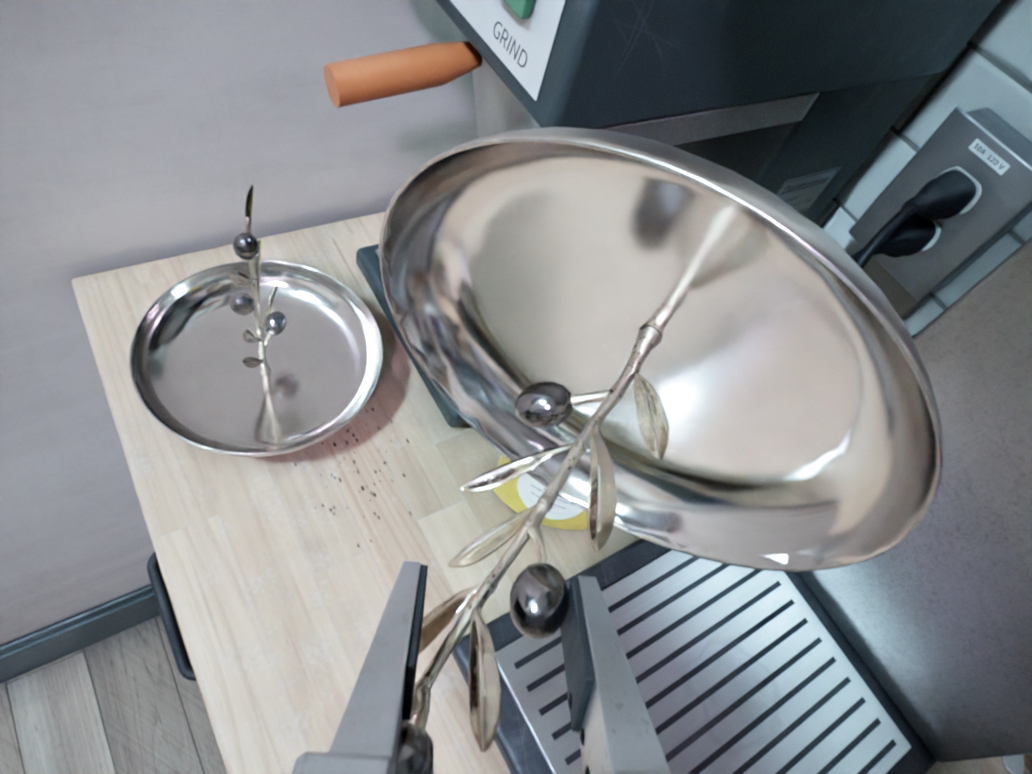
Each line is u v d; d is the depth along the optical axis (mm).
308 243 630
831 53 361
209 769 1127
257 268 434
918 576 423
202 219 585
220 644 423
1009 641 383
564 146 168
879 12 353
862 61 385
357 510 495
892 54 396
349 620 450
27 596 961
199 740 1147
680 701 437
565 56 272
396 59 343
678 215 173
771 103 376
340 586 461
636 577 479
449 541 498
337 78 331
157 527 455
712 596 485
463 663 424
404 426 544
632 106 312
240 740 397
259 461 498
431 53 351
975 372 353
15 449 698
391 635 145
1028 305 321
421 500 511
